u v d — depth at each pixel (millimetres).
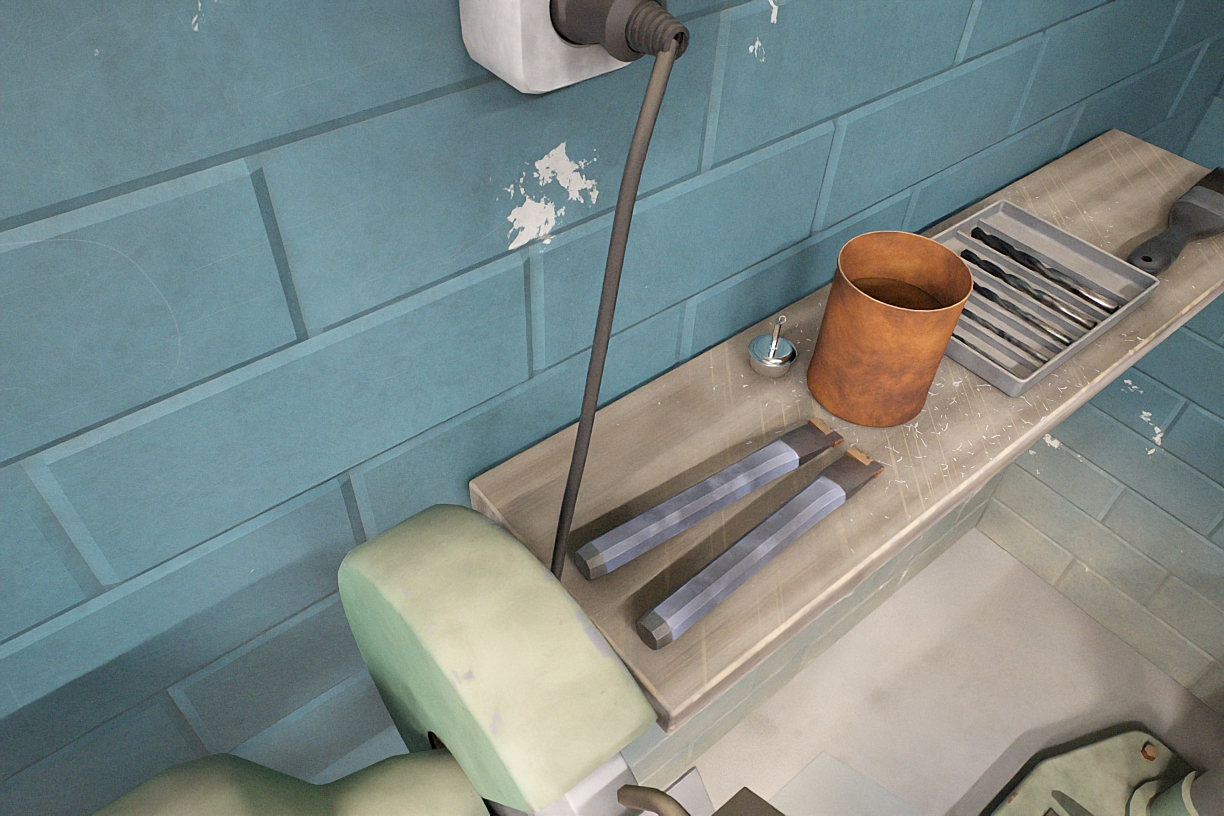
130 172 328
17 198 309
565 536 478
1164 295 728
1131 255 746
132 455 400
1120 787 1341
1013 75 731
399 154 400
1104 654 1561
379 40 360
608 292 376
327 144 375
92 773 510
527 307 514
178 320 375
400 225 422
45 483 382
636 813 312
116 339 362
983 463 590
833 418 615
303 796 341
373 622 380
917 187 745
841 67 573
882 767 1405
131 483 409
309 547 515
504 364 528
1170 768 1364
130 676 483
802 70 549
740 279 647
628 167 341
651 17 327
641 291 575
